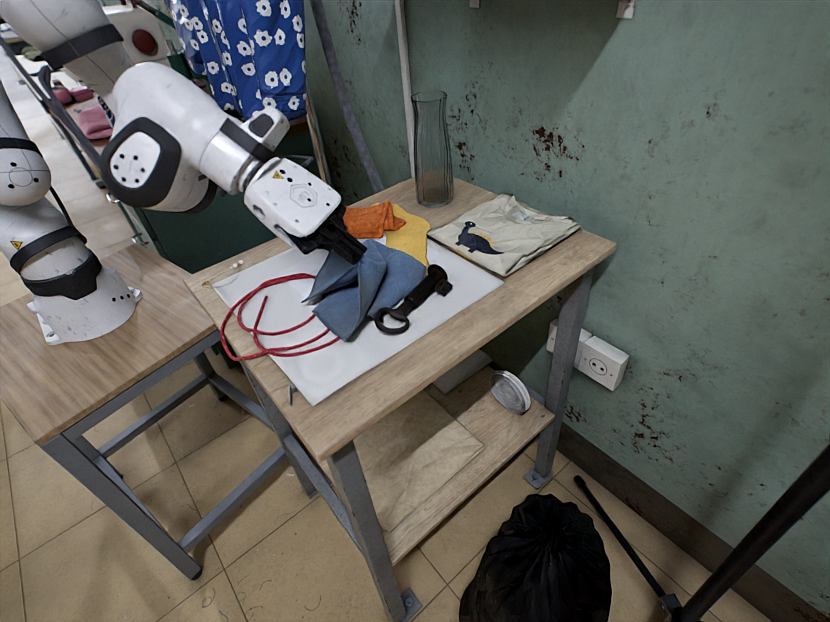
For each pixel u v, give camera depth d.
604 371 0.967
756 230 0.650
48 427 0.755
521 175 0.935
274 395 0.591
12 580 1.199
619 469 1.146
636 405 0.993
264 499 1.294
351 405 0.568
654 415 0.967
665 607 0.878
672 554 1.103
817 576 0.853
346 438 0.540
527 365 1.240
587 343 0.970
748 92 0.585
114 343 0.899
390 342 0.643
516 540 0.755
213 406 1.565
